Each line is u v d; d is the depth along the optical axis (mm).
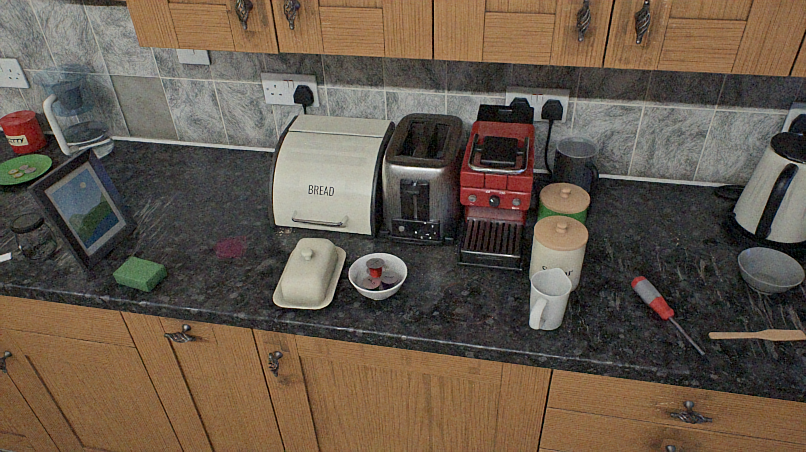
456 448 1348
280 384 1320
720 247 1284
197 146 1701
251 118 1619
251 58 1510
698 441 1160
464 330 1117
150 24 1172
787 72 994
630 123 1418
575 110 1425
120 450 1677
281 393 1340
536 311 1040
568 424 1207
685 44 999
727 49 991
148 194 1513
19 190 1546
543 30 1031
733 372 1023
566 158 1323
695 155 1434
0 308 1356
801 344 1067
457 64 1413
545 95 1407
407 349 1128
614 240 1313
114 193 1343
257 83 1552
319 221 1310
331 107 1550
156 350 1335
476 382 1195
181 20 1154
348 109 1544
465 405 1247
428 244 1303
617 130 1435
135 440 1624
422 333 1114
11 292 1269
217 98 1603
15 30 1598
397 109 1516
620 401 1135
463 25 1053
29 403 1601
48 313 1331
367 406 1318
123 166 1626
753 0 941
